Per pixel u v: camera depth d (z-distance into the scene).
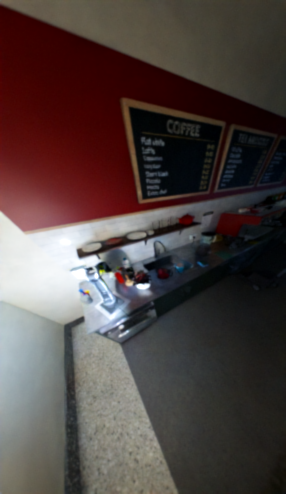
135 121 0.644
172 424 0.823
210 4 0.560
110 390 0.992
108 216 0.900
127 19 0.479
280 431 0.765
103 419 0.867
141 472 0.692
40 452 0.613
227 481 0.651
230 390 0.935
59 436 0.729
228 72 0.753
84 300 0.848
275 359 1.071
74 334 1.425
